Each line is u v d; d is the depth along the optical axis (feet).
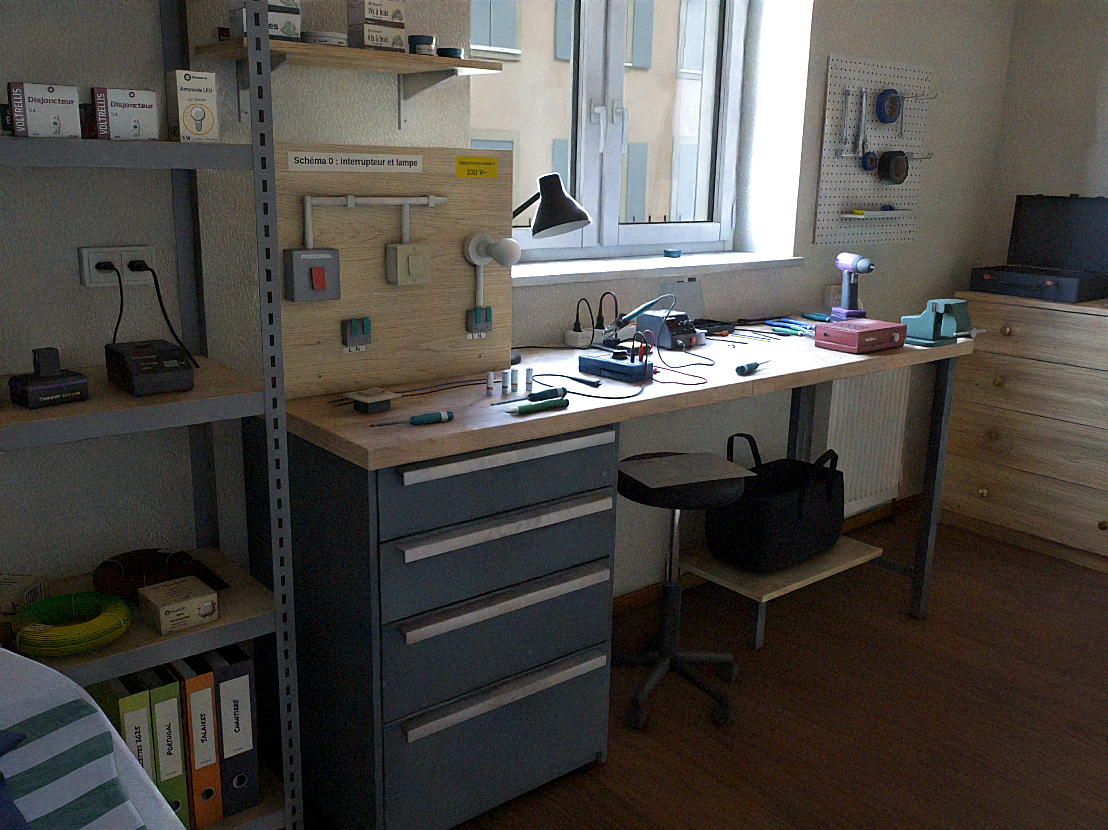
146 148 5.154
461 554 6.236
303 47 6.120
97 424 5.274
